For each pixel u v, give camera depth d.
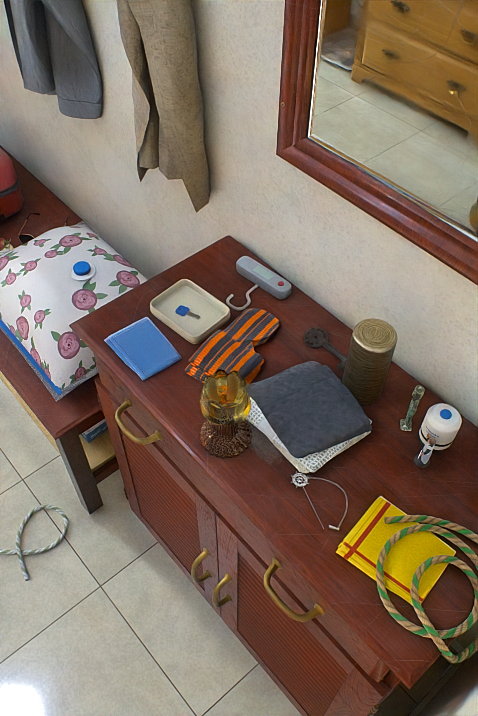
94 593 1.747
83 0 1.370
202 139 1.235
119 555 1.814
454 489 0.996
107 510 1.900
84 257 1.624
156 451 1.253
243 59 1.074
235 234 1.389
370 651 0.904
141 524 1.873
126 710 1.568
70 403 1.582
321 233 1.156
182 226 1.562
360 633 0.868
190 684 1.605
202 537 1.329
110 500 1.920
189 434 1.058
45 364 1.531
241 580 1.288
